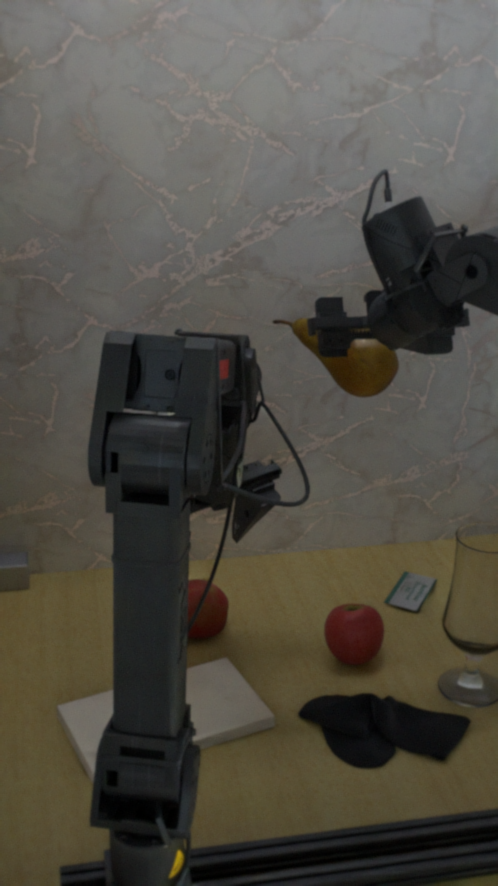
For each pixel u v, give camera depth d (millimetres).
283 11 1165
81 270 1239
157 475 769
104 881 899
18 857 942
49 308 1250
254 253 1269
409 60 1212
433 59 1217
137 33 1146
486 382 1399
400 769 1053
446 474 1445
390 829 953
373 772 1049
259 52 1178
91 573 1391
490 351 1382
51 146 1177
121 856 852
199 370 777
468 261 895
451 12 1199
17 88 1146
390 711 1106
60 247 1223
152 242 1241
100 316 1265
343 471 1413
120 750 837
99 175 1199
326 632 1201
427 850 956
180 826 842
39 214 1204
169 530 784
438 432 1416
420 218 947
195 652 1231
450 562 1428
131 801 877
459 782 1037
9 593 1344
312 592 1355
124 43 1148
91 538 1383
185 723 878
